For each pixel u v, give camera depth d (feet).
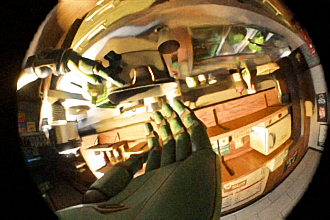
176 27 0.663
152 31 0.656
